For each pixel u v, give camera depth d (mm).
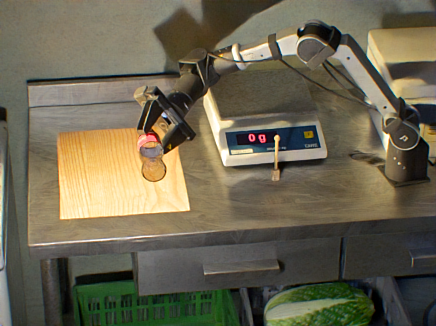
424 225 2469
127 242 2390
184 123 2483
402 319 2926
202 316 3109
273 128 2643
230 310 2934
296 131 2644
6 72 2831
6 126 2762
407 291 3254
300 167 2618
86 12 2775
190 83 2479
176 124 2477
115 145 2694
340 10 2862
